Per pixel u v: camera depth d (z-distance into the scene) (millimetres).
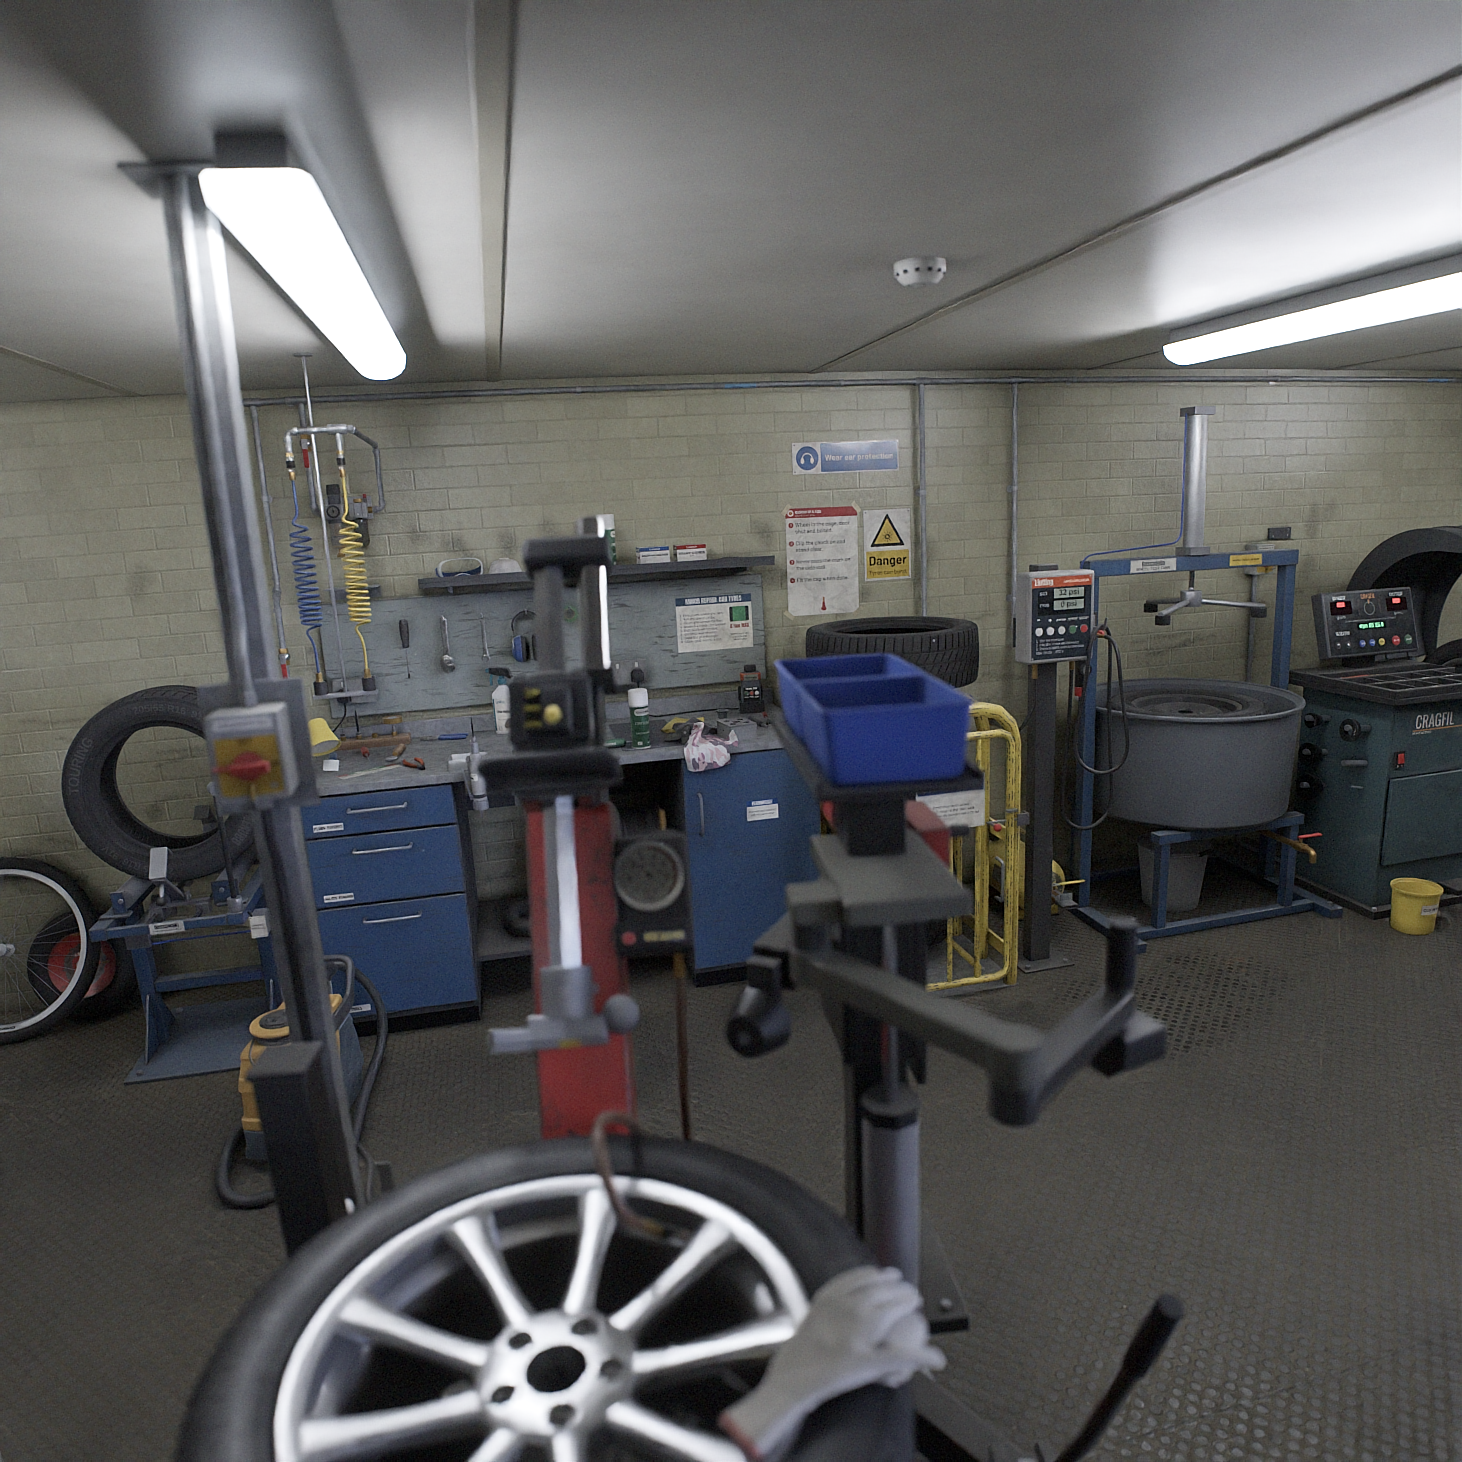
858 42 1063
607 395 3638
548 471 3646
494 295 2183
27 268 1695
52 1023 3383
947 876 1222
